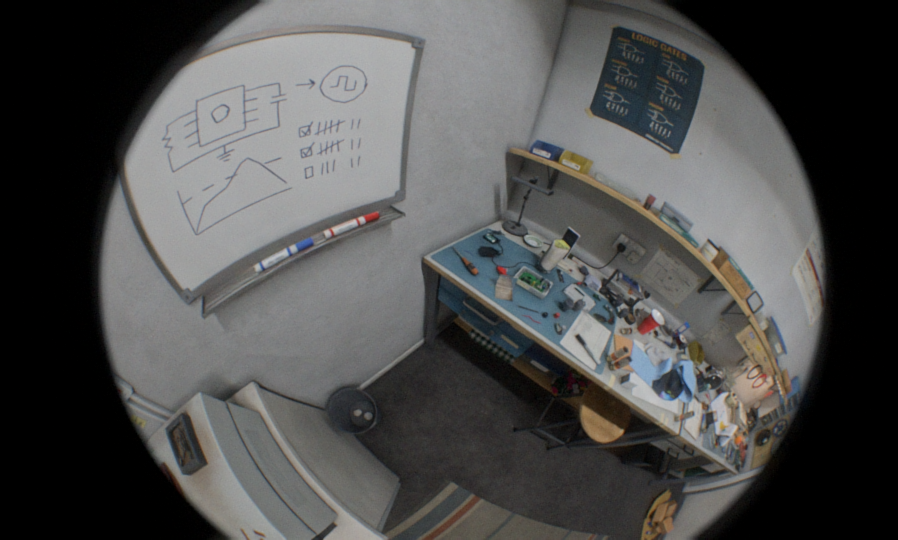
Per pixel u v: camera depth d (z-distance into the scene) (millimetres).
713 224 392
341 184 346
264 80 83
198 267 162
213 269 195
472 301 738
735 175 206
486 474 796
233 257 228
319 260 428
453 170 589
